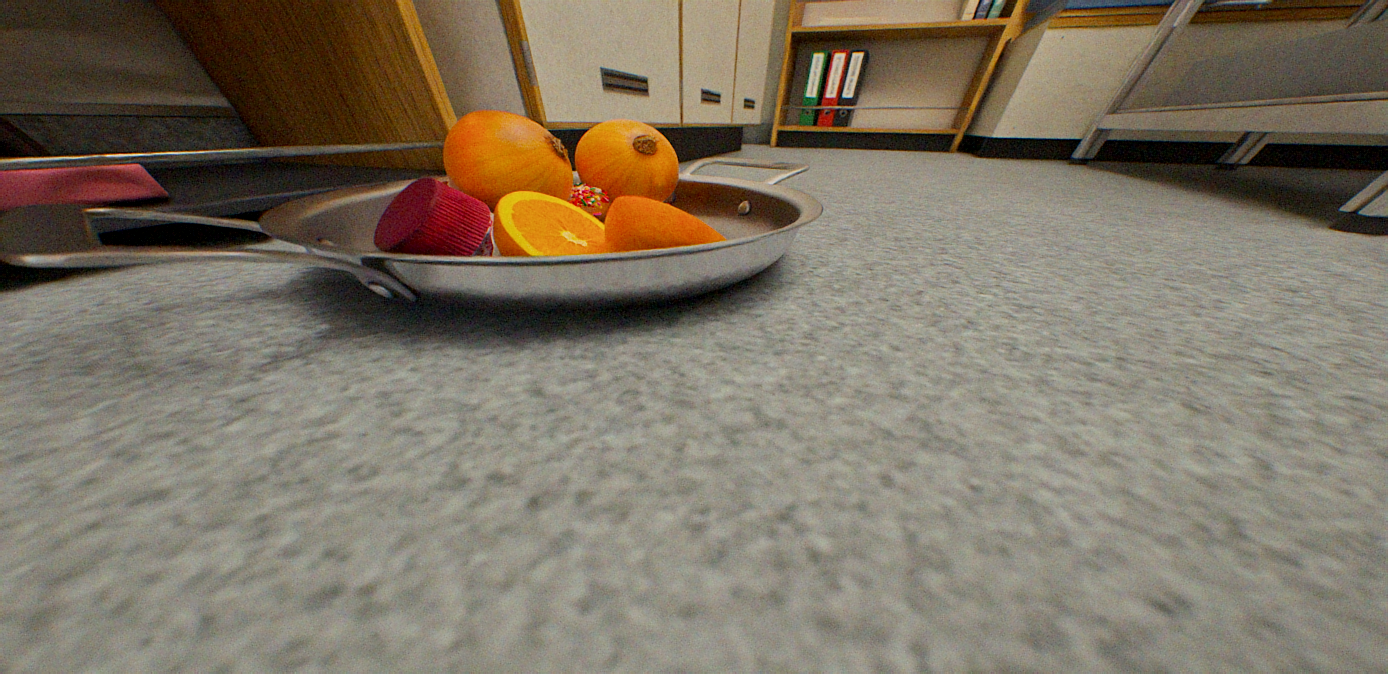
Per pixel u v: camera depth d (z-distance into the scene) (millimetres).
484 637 78
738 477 114
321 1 360
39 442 122
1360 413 145
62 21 365
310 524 99
